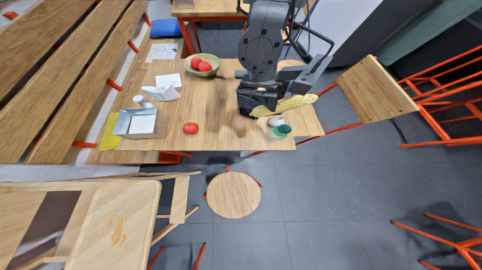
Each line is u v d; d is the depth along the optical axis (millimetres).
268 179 1059
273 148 426
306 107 832
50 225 549
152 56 1065
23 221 383
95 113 745
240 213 584
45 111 510
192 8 843
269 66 155
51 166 556
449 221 840
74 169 638
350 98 593
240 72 569
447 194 1014
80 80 639
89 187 364
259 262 836
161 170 1088
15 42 442
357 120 1310
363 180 1058
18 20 450
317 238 891
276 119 425
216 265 829
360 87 551
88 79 670
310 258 845
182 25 920
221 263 833
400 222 933
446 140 927
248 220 935
